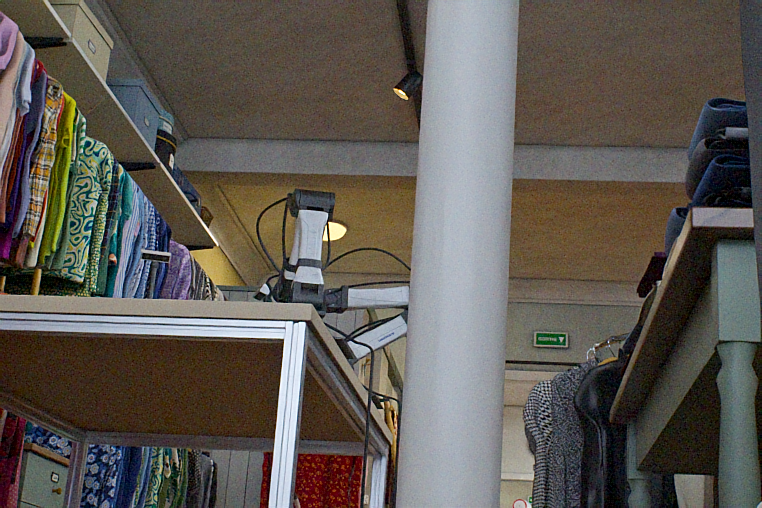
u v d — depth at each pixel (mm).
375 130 6785
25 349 2833
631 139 6706
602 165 6788
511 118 401
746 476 1532
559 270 9022
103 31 4886
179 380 3072
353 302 3563
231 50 5967
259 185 7133
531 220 8031
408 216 8091
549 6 5395
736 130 1684
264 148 6979
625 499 3938
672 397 2176
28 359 2935
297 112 6615
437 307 375
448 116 394
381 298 3590
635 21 5478
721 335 1587
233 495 6603
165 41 5916
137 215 4776
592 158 6805
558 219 7984
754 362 1769
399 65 6018
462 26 403
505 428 13851
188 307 2466
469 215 383
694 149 1851
